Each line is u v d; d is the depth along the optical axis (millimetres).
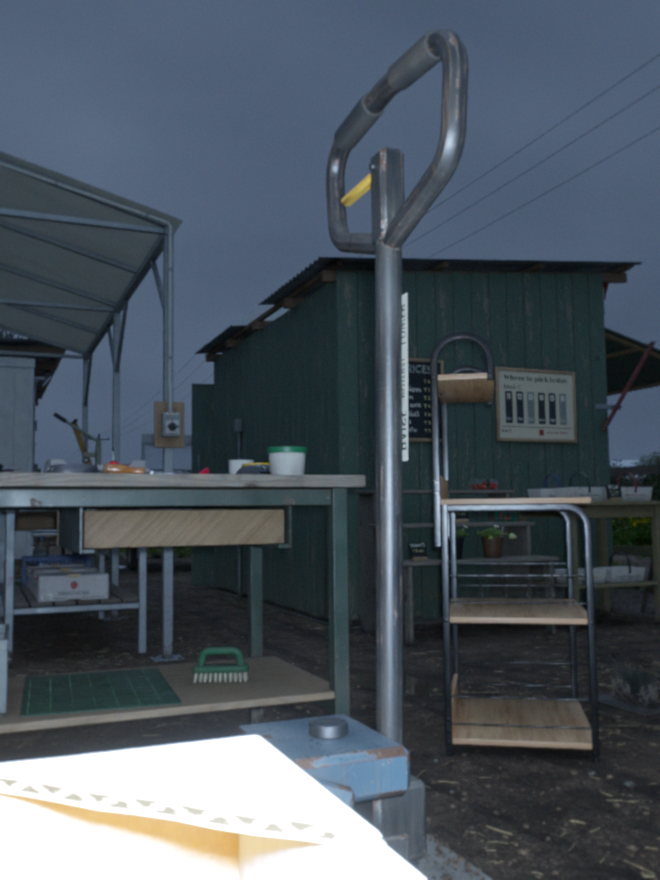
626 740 2559
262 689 2123
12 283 6022
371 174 1014
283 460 2132
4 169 4094
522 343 5773
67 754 2476
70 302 6126
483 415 5605
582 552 5832
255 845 178
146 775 169
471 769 2288
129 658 4139
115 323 5845
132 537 2049
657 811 1953
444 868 1642
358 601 5152
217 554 7778
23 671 3823
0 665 1870
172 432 4093
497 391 5641
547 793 2083
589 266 6081
